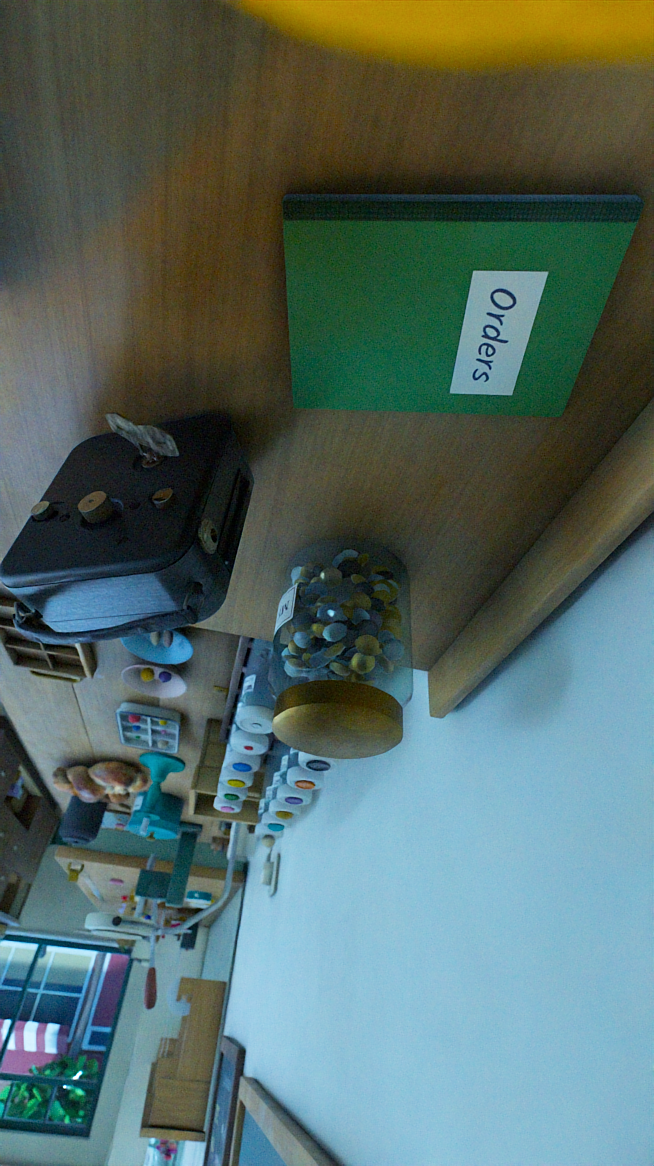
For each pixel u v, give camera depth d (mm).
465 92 179
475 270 213
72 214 218
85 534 239
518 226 200
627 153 188
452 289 220
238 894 1827
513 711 365
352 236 208
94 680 881
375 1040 472
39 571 230
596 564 289
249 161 199
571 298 218
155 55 179
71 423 300
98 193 212
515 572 356
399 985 448
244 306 241
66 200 215
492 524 333
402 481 312
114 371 272
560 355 237
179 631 703
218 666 806
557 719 315
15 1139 3706
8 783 3261
